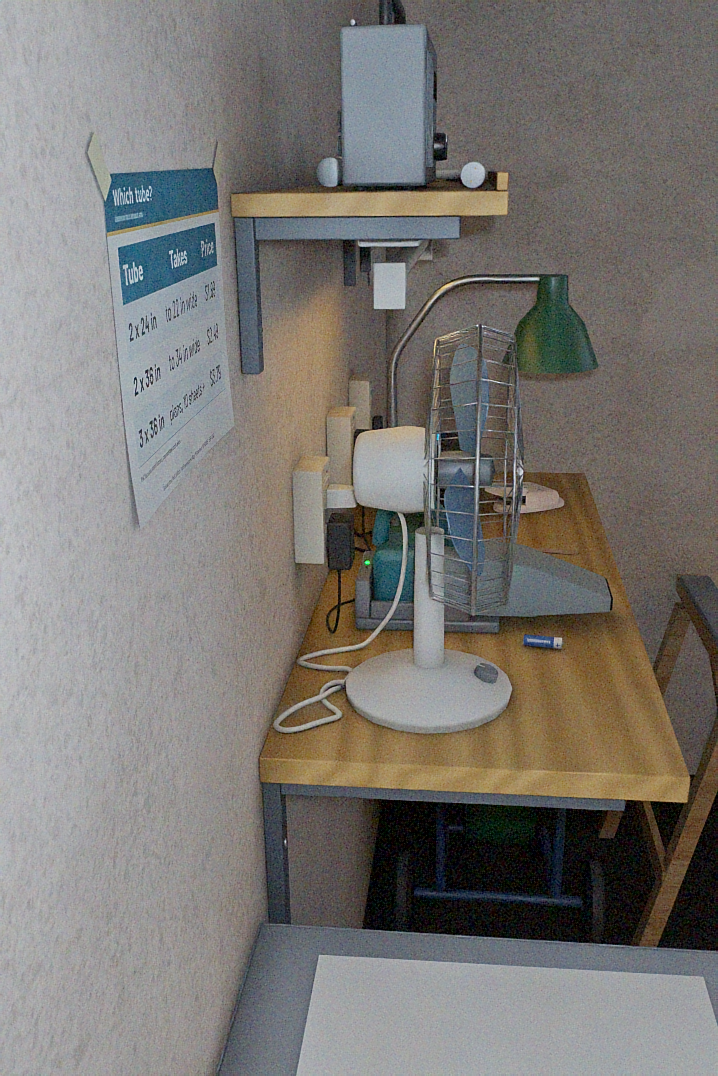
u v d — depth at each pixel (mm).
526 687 1237
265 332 1080
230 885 978
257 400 1048
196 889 854
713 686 2758
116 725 649
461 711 1149
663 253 2417
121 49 629
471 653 1326
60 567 554
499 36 2304
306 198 905
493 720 1164
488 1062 936
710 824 2800
